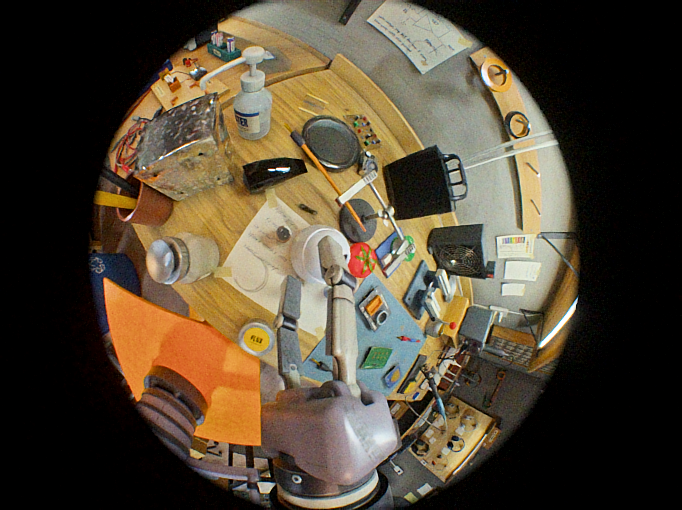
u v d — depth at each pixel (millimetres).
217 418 185
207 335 211
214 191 164
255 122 144
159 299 542
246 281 191
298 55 185
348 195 154
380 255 286
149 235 111
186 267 94
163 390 93
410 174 245
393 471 497
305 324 232
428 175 220
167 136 54
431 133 255
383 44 122
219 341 223
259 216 197
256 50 51
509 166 144
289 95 196
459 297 460
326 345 51
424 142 289
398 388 376
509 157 132
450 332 405
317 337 241
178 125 58
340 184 252
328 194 243
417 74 152
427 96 184
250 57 54
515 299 306
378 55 154
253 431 228
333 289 66
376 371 311
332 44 162
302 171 209
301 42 165
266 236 203
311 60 202
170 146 59
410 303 329
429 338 427
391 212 187
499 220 250
